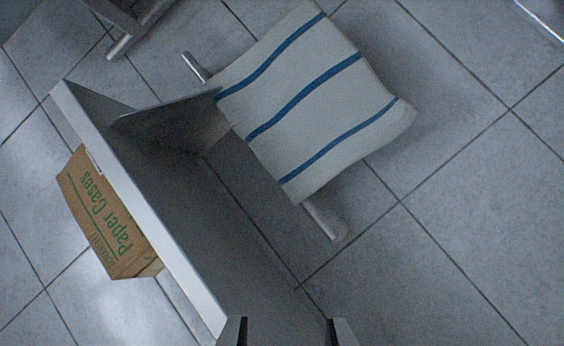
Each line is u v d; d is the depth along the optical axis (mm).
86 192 604
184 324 752
